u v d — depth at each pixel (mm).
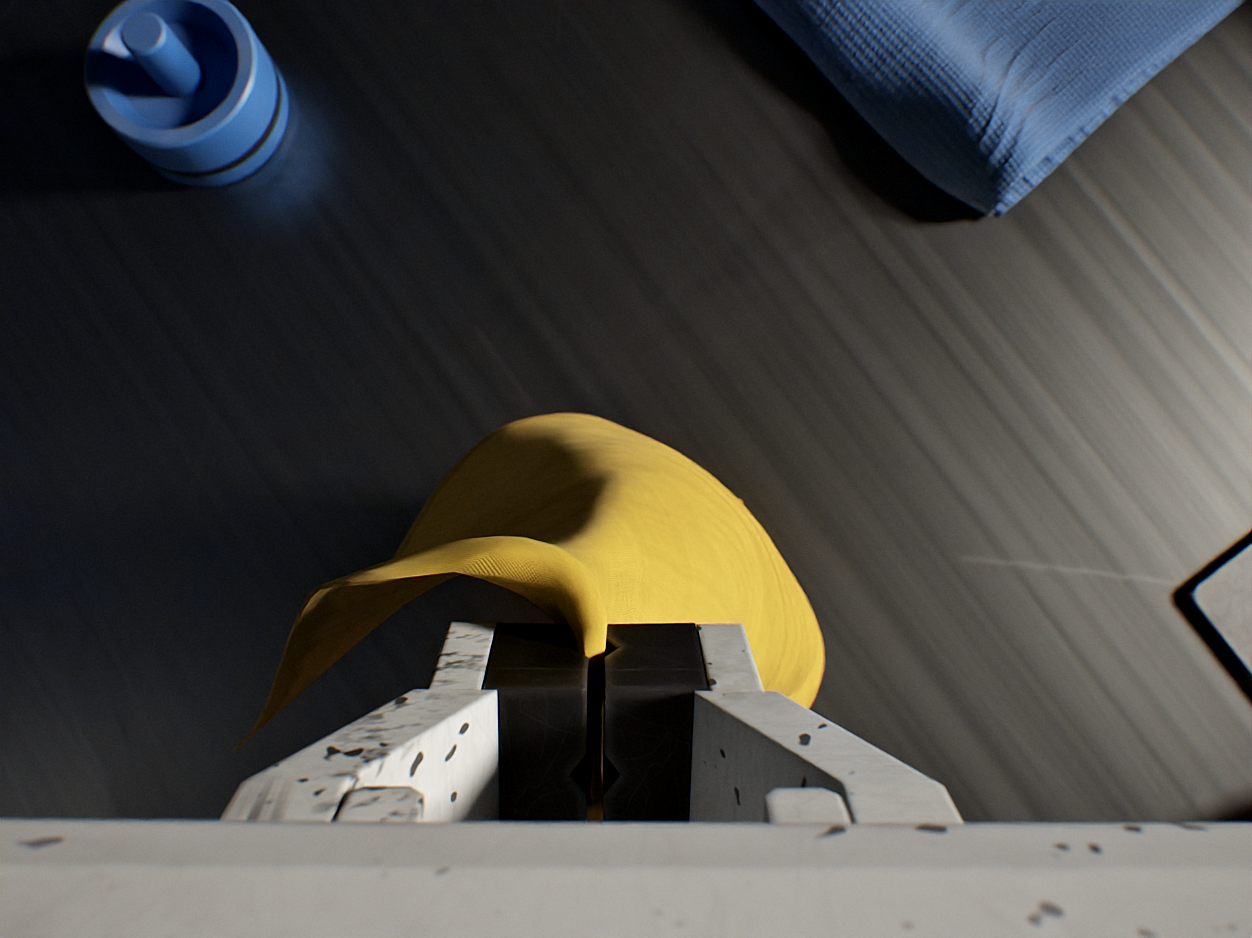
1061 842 60
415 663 308
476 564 101
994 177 311
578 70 334
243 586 311
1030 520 312
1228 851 59
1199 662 306
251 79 302
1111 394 317
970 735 303
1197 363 319
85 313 323
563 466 176
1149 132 329
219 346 322
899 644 307
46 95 334
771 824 62
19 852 57
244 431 318
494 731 94
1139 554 310
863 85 321
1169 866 57
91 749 305
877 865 57
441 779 88
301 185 329
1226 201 326
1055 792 301
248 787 76
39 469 317
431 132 331
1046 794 301
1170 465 314
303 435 317
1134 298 322
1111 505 313
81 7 338
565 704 94
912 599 309
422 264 325
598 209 327
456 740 89
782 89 332
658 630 106
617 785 97
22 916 52
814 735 85
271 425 318
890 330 321
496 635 104
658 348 321
